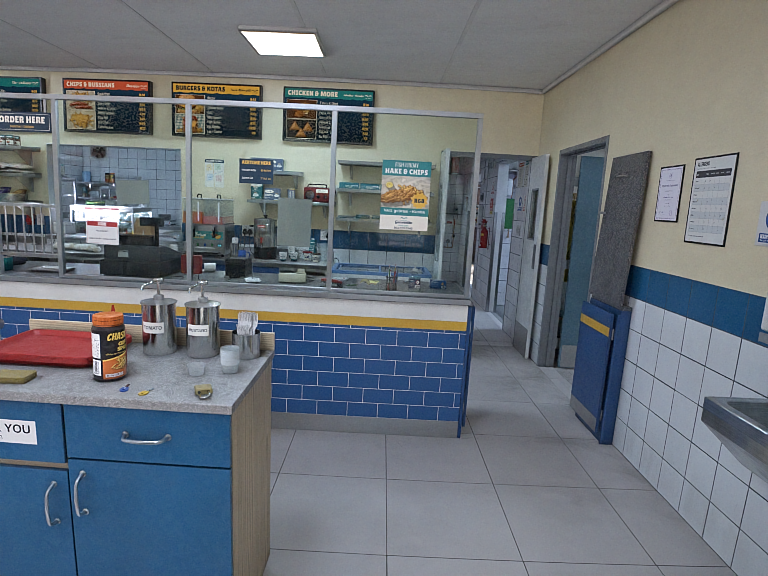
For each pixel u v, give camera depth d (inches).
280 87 196.62
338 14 128.83
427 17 127.71
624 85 128.84
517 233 225.13
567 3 113.71
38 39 158.87
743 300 82.14
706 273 92.39
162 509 56.30
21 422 54.94
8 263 124.38
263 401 70.30
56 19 140.00
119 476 55.64
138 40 157.59
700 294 93.74
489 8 119.58
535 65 163.83
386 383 122.64
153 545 57.14
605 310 124.82
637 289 117.54
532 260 192.28
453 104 197.20
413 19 129.64
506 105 197.07
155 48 165.75
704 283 92.73
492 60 161.33
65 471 55.64
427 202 115.69
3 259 119.48
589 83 151.99
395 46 152.71
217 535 56.81
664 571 79.92
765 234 77.57
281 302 119.34
